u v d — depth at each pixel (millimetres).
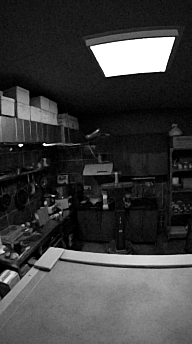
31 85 1665
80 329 264
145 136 3205
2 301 323
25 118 1515
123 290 373
